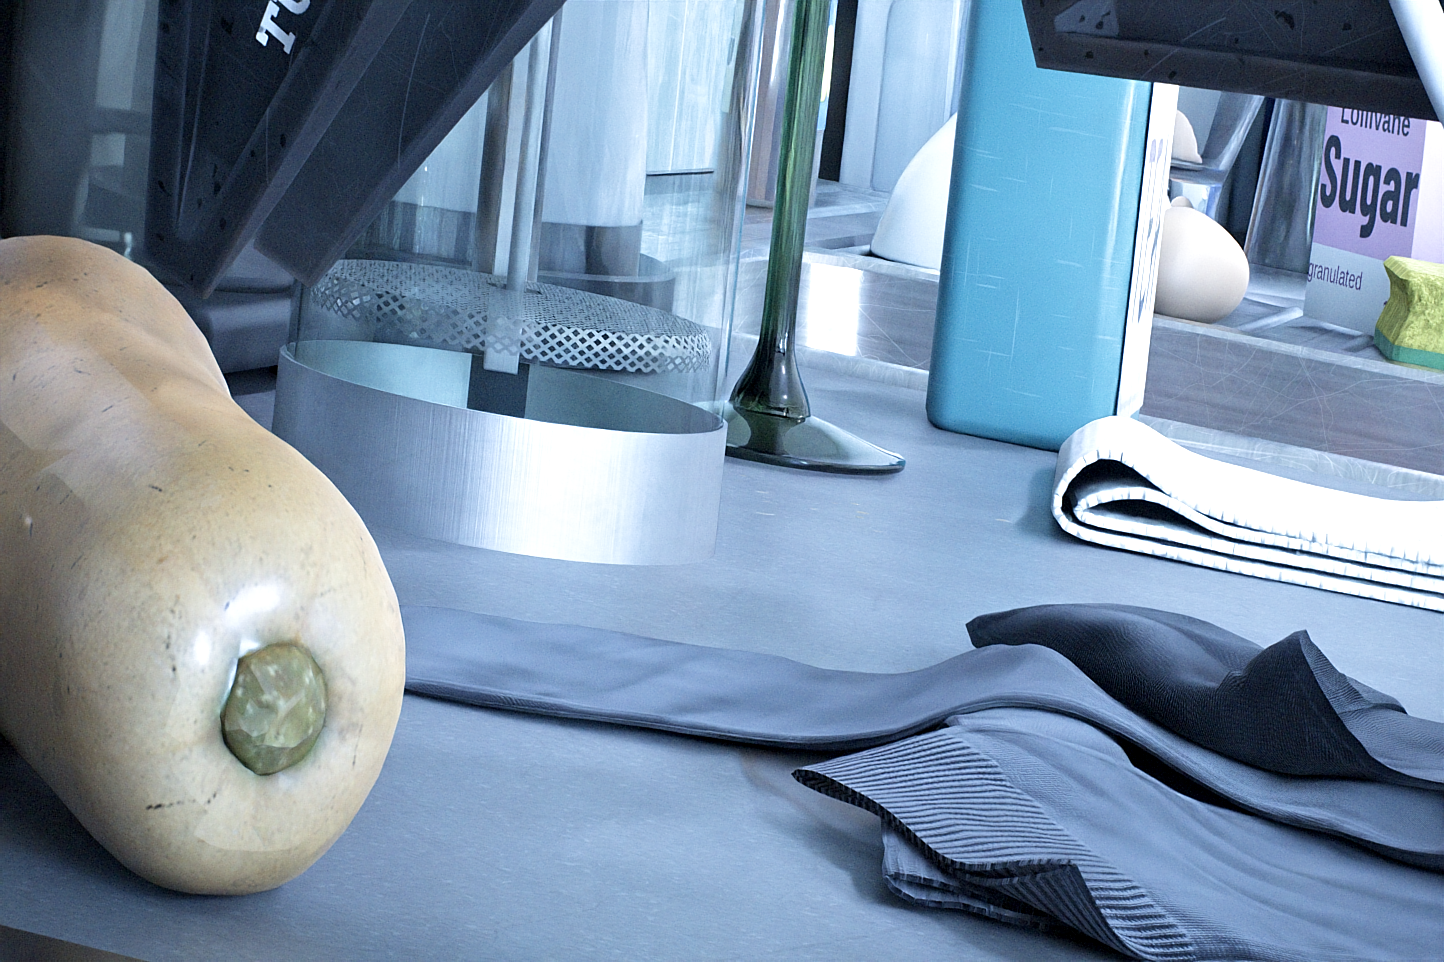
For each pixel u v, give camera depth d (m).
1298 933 0.622
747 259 1.694
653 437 0.877
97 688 0.529
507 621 0.769
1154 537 1.040
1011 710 0.702
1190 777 0.702
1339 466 1.282
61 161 1.092
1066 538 1.036
